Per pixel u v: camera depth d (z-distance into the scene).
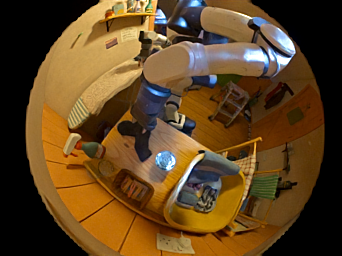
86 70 0.348
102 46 0.315
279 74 0.754
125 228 0.129
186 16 0.089
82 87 0.407
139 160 0.383
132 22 0.304
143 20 0.352
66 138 0.250
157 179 0.365
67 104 0.325
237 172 0.281
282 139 0.755
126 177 0.317
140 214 0.240
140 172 0.363
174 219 0.204
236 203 0.240
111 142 0.383
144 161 0.386
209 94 1.968
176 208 0.289
